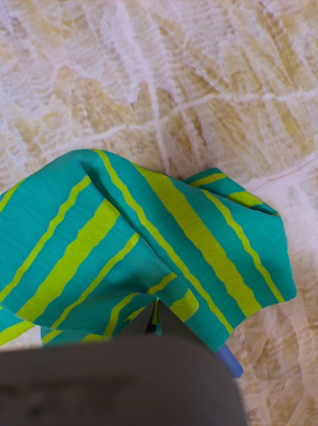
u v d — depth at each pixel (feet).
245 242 0.718
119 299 0.637
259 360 0.796
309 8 0.684
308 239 0.757
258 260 0.730
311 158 0.730
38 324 0.639
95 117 0.695
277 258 0.719
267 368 0.800
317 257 0.765
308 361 0.803
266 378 0.804
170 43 0.681
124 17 0.670
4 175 0.704
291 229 0.752
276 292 0.745
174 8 0.672
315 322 0.789
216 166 0.723
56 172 0.647
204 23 0.679
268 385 0.807
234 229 0.706
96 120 0.696
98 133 0.700
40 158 0.702
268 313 0.779
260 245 0.716
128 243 0.663
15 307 0.670
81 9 0.663
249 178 0.730
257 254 0.725
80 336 0.736
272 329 0.786
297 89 0.707
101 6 0.664
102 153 0.700
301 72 0.702
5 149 0.696
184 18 0.675
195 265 0.726
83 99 0.689
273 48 0.692
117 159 0.697
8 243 0.698
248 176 0.729
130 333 0.527
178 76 0.691
